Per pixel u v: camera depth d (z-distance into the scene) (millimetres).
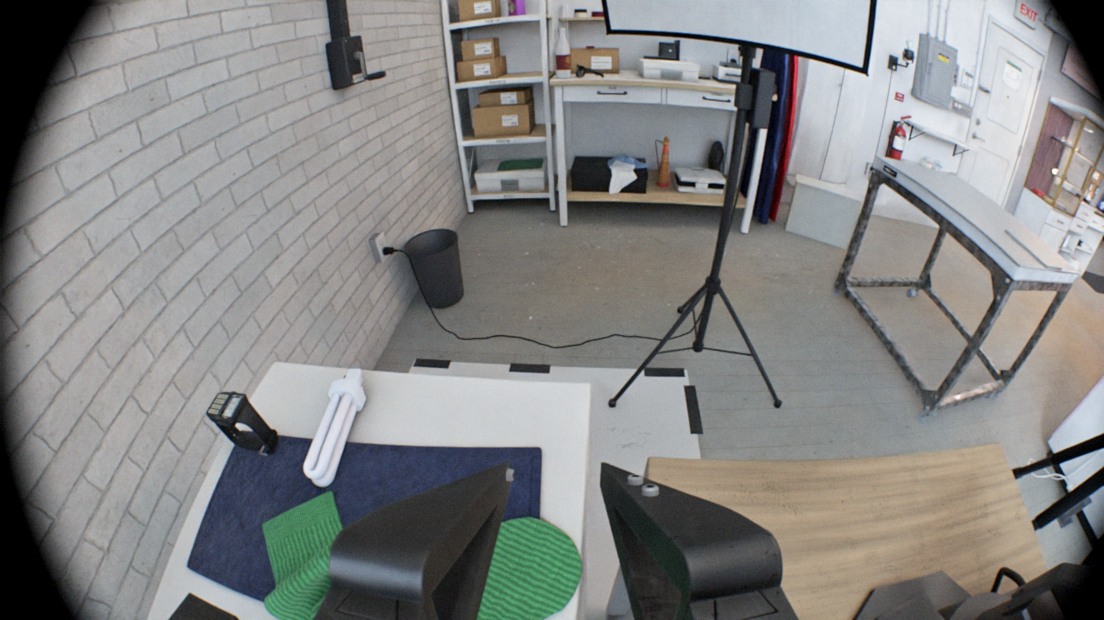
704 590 59
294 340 1069
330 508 291
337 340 1306
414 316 1823
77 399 328
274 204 931
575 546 281
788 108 1975
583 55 2006
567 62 1831
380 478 322
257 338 903
